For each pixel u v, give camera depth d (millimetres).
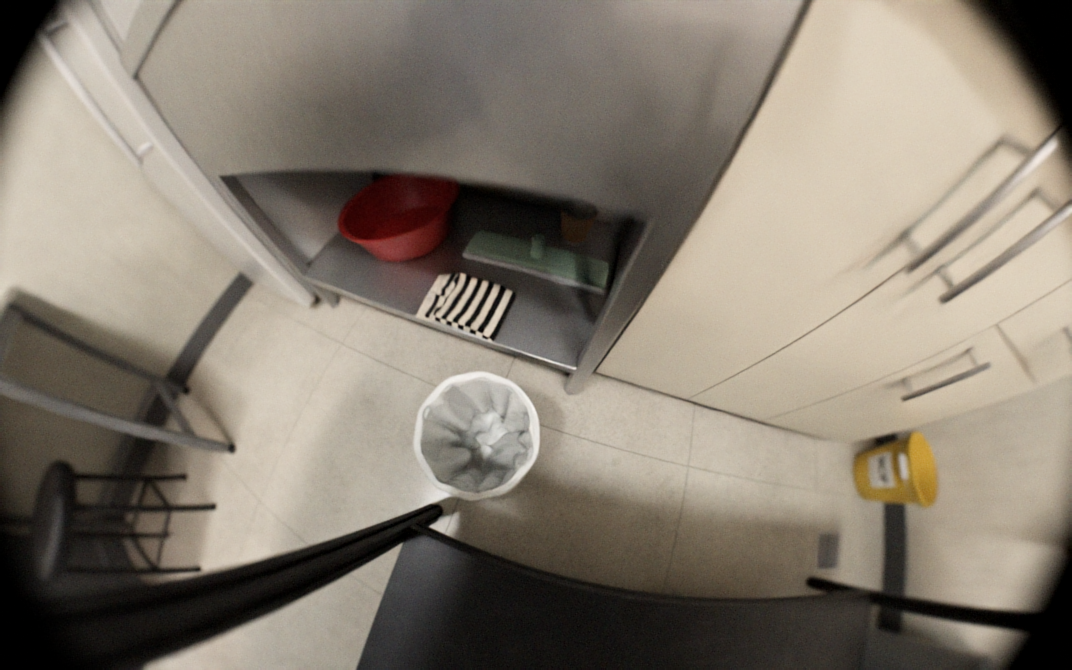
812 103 103
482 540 527
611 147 155
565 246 738
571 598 314
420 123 174
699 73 95
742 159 167
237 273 790
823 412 435
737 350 386
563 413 698
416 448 401
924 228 104
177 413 433
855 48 57
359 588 428
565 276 652
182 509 331
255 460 544
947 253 97
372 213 727
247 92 147
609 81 118
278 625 320
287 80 140
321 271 668
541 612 301
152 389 453
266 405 635
